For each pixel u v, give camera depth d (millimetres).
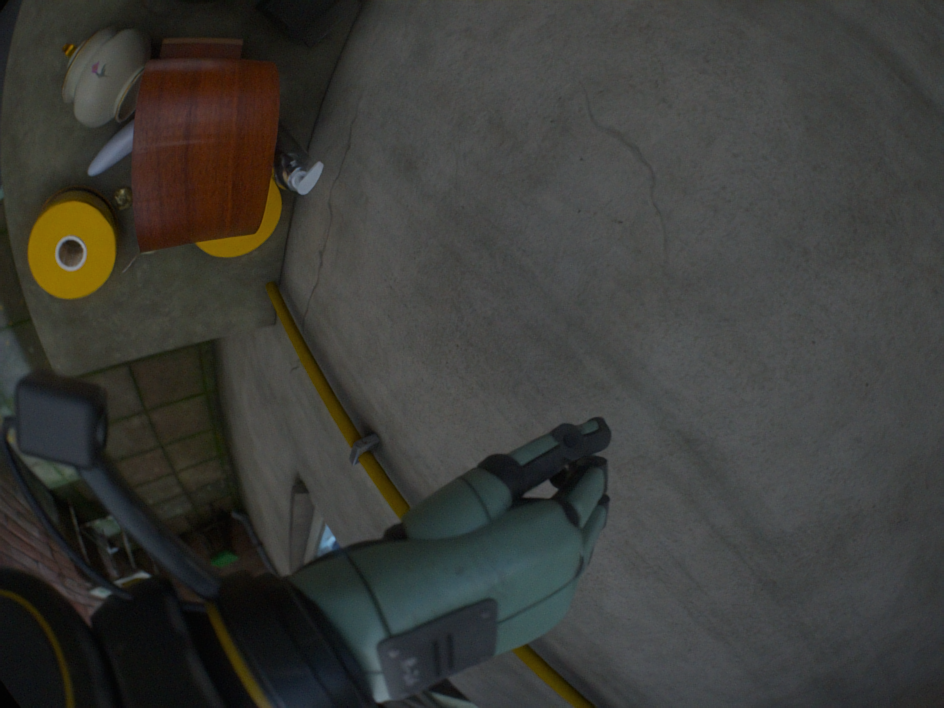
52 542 623
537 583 100
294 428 686
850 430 124
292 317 521
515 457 133
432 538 99
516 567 97
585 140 198
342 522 639
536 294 248
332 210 403
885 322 103
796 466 150
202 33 192
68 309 251
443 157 274
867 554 108
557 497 129
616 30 159
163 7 131
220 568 2283
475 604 87
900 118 62
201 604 55
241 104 153
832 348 129
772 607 159
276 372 687
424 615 79
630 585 242
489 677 446
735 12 107
